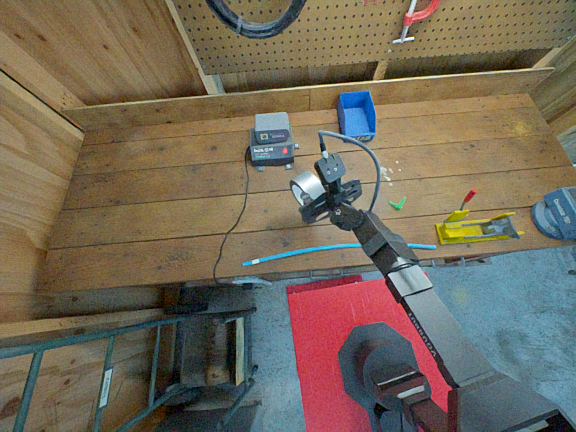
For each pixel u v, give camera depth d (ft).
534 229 2.206
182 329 4.629
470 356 0.728
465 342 0.759
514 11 1.965
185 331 4.227
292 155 2.425
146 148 2.692
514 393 0.639
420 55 2.287
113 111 2.591
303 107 2.787
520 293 4.700
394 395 1.284
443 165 2.497
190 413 3.805
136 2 1.917
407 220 2.276
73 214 2.401
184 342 4.160
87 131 2.817
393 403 1.287
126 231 2.314
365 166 2.519
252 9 1.799
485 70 2.855
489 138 2.612
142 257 2.211
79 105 2.736
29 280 2.390
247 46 2.064
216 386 4.256
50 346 1.837
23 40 2.099
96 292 3.179
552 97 3.395
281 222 2.304
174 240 2.266
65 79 2.494
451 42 2.185
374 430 1.670
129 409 3.561
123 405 3.453
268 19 1.875
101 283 2.130
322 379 1.820
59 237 2.309
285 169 2.519
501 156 2.520
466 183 2.408
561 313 4.540
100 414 2.230
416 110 2.794
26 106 2.329
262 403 4.142
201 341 3.917
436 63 2.708
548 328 4.450
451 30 2.078
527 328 4.461
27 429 2.243
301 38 2.039
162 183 2.511
